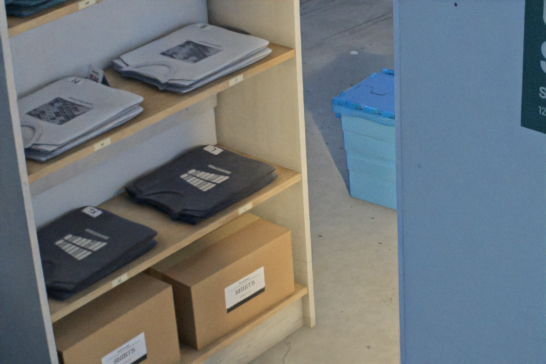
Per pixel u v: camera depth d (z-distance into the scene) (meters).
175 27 3.582
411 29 1.798
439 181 1.864
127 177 3.567
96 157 3.426
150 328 3.330
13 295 3.029
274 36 3.545
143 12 3.467
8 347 3.138
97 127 3.037
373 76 4.635
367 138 4.458
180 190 3.511
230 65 3.370
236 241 3.649
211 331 3.541
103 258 3.172
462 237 1.876
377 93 4.514
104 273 3.150
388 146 4.423
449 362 1.980
